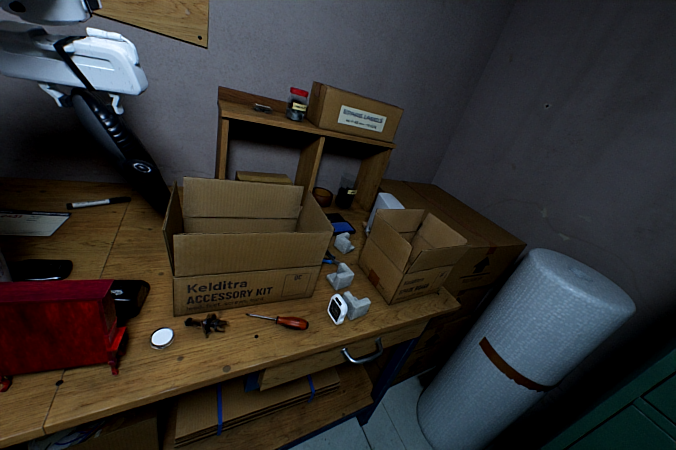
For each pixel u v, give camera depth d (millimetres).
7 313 320
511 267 1254
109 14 695
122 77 432
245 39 861
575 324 783
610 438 604
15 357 353
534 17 1184
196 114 910
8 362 354
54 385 395
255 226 761
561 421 931
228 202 692
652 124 876
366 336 654
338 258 880
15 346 345
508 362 921
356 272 841
